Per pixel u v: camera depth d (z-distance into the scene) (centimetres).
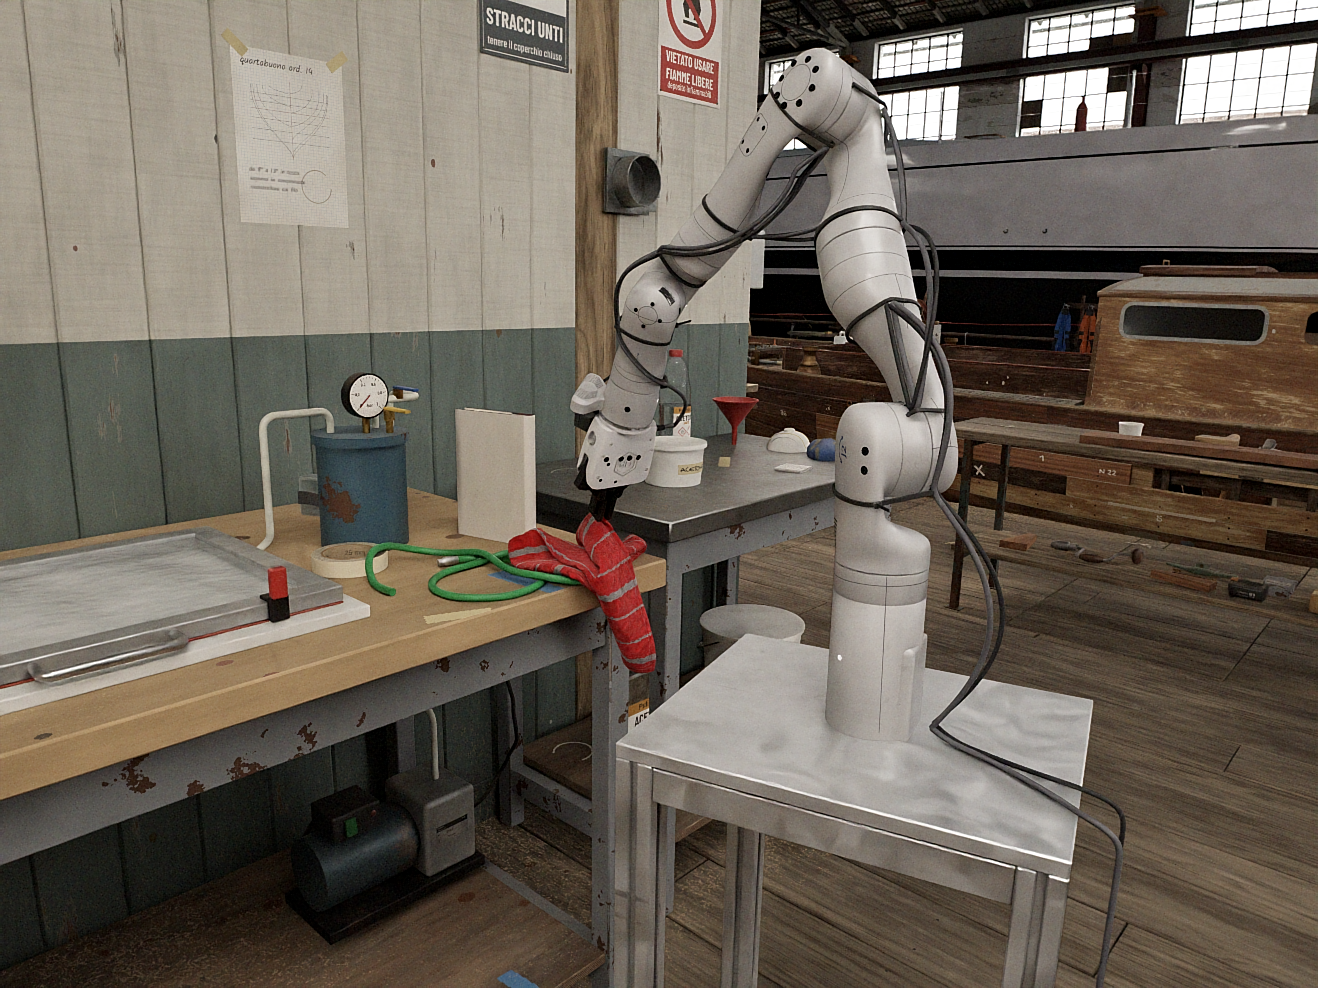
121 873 166.9
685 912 198.1
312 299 176.6
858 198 96.4
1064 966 183.5
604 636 147.4
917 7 1968.3
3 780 83.3
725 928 125.9
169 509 163.4
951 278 1349.1
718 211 109.5
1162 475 508.1
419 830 168.2
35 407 145.5
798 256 1463.6
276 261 170.3
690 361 260.5
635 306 116.0
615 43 221.7
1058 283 1279.1
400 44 181.2
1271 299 517.3
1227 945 189.7
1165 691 313.2
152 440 159.3
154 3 148.5
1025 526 532.9
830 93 98.7
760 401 714.1
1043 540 398.9
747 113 261.5
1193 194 1144.2
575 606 134.4
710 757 88.4
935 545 489.4
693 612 280.0
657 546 179.2
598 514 137.7
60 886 159.3
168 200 155.0
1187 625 376.8
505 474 152.5
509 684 197.4
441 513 174.0
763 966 182.5
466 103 194.4
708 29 244.2
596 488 131.4
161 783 99.1
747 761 87.8
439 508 177.7
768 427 716.8
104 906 165.4
